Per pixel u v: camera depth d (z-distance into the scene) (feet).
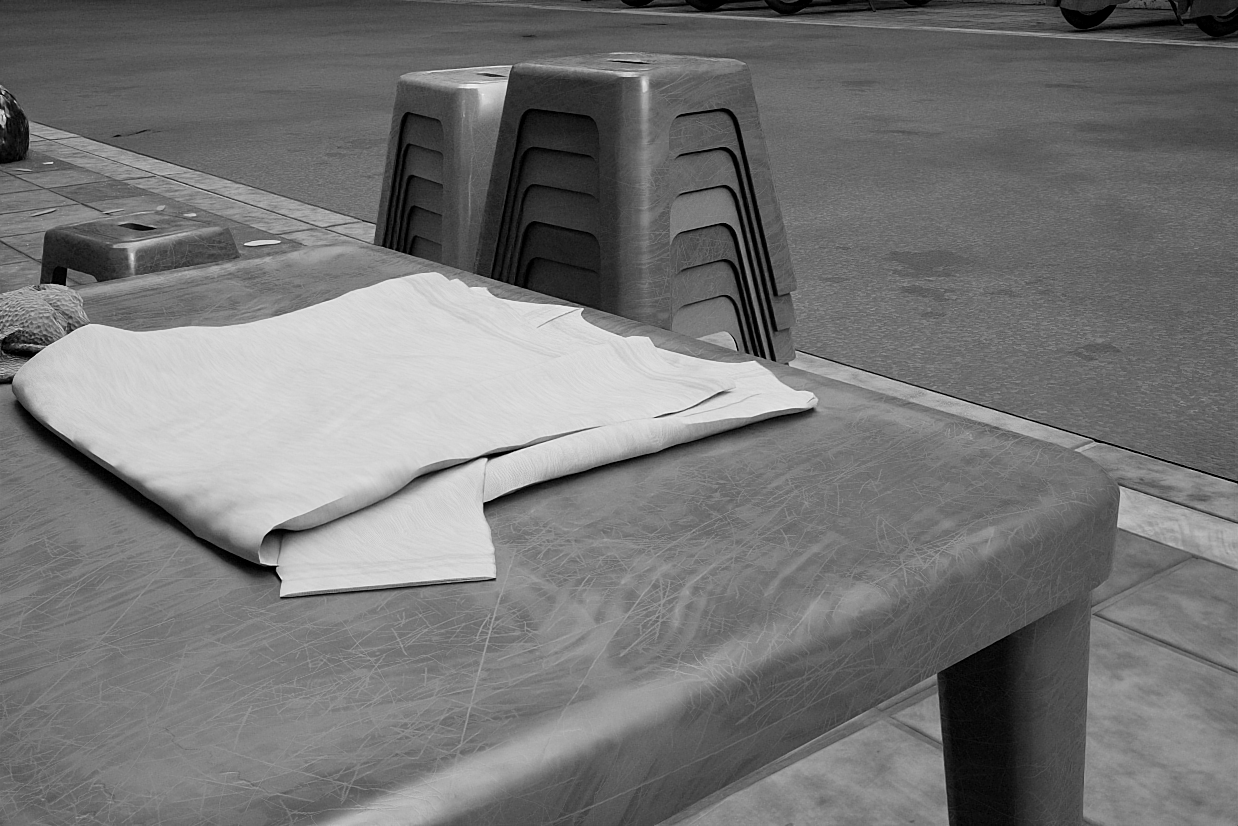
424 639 1.533
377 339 2.546
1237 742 3.903
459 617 1.580
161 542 1.790
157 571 1.710
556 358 2.269
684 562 1.702
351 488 1.763
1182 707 4.081
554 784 1.315
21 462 2.072
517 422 2.092
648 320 4.903
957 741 2.063
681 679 1.433
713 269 5.249
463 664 1.479
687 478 1.958
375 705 1.405
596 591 1.634
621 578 1.665
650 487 1.929
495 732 1.353
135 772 1.302
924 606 1.642
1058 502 1.841
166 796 1.265
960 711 2.039
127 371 2.290
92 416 2.152
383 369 2.350
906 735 3.965
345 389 2.250
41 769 1.310
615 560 1.712
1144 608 4.662
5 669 1.490
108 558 1.748
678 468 1.994
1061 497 1.856
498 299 2.695
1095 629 4.540
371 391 2.240
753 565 1.690
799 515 1.829
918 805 3.653
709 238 5.190
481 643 1.522
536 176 5.246
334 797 1.258
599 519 1.830
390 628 1.558
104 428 2.092
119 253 6.299
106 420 2.159
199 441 2.098
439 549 1.734
